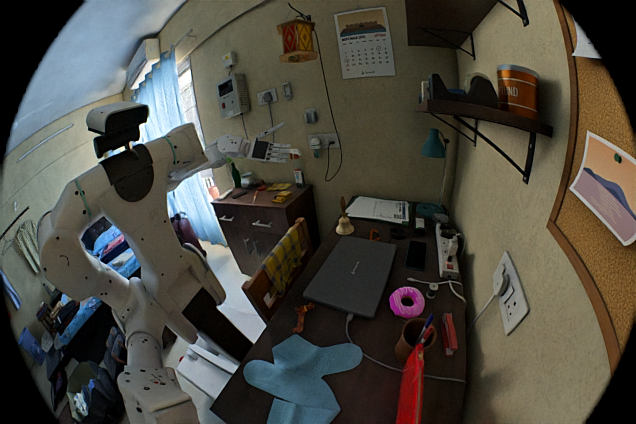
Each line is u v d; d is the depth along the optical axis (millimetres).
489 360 270
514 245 295
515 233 295
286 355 427
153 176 310
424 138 871
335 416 286
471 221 612
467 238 641
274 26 765
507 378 178
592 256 68
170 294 420
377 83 811
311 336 475
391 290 568
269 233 1217
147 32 756
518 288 243
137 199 281
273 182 1430
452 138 802
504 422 114
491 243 421
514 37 133
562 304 114
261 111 1143
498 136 361
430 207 918
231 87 1002
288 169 1317
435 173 941
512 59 181
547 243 178
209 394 573
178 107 1183
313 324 507
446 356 354
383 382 342
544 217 191
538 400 76
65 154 980
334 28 696
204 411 715
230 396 329
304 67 887
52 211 114
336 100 944
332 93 929
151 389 116
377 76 789
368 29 642
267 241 1269
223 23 782
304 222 797
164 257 376
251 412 299
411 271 619
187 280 483
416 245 713
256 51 898
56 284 101
